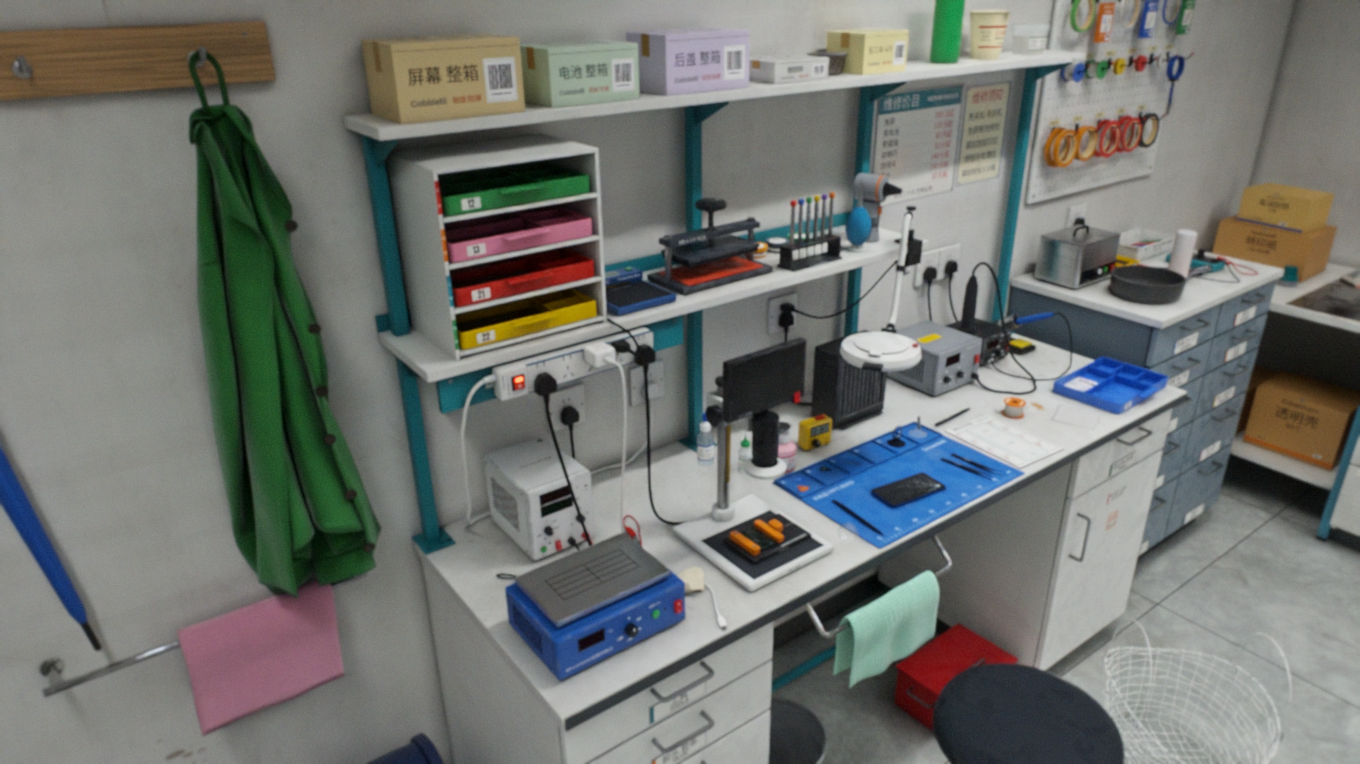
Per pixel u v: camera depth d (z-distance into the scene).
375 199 1.436
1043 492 2.192
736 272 1.783
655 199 1.816
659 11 1.683
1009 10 2.281
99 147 1.233
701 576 1.563
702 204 1.729
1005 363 2.454
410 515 1.714
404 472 1.677
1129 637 2.603
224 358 1.279
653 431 2.019
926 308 2.480
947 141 2.297
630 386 1.928
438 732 1.929
